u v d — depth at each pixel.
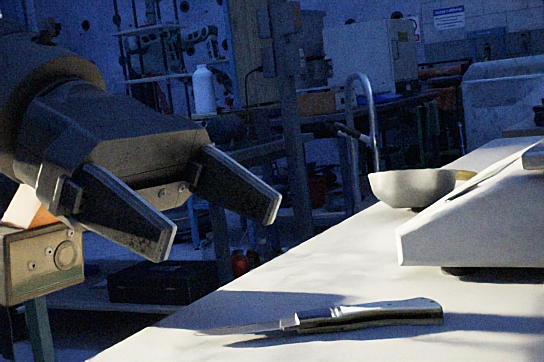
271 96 4.921
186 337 0.388
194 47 8.800
